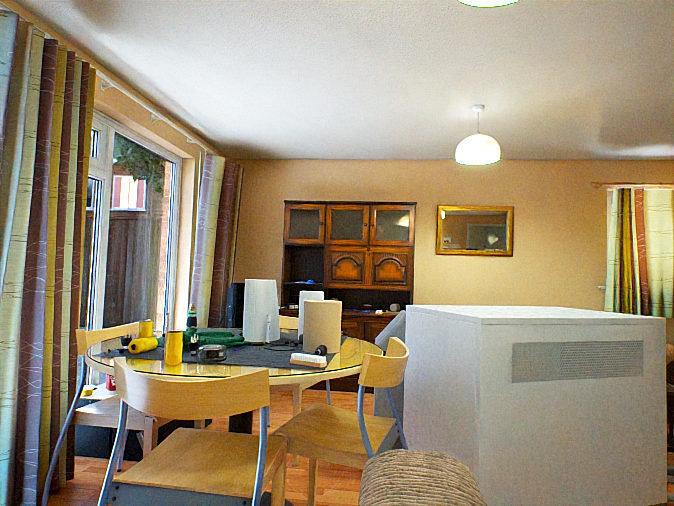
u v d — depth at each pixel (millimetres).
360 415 1520
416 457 990
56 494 2053
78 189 2213
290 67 2614
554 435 1733
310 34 2246
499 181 4448
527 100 2975
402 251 4174
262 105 3227
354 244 4235
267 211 4728
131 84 2935
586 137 3691
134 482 1273
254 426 3043
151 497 1254
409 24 2127
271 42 2337
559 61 2434
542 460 1711
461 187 4491
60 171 2107
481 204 4457
